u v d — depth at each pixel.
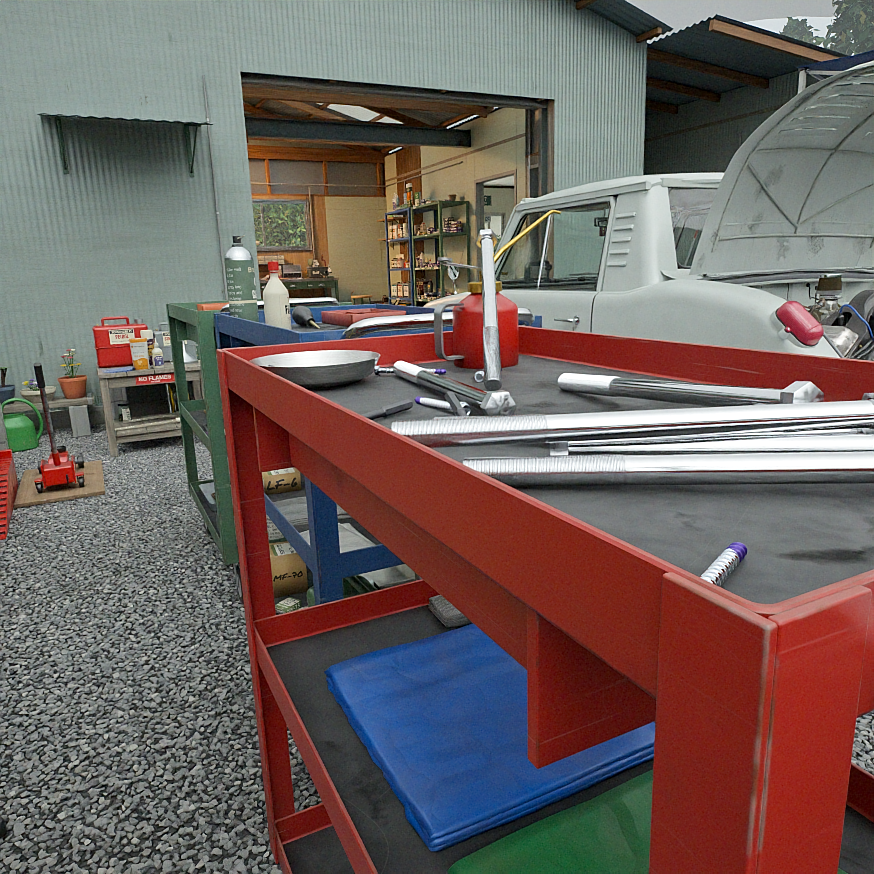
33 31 4.150
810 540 0.305
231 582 2.203
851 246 2.784
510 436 0.395
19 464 3.731
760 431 0.400
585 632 0.231
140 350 3.785
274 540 2.013
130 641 1.868
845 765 0.186
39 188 4.319
